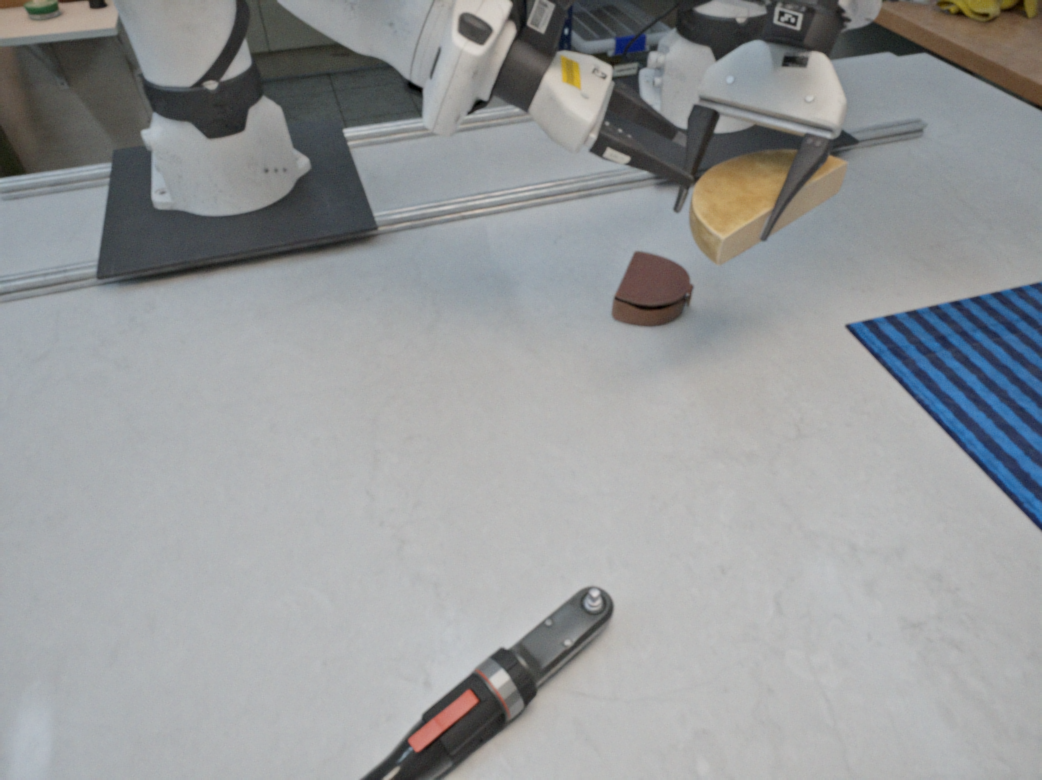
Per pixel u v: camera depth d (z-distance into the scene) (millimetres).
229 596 504
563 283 765
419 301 743
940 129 1026
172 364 675
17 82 1940
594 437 610
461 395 646
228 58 727
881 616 493
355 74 3449
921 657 472
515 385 655
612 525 546
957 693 456
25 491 570
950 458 593
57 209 873
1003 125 1035
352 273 778
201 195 801
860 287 760
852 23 495
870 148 984
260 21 3166
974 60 1292
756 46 504
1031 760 427
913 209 871
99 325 716
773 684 460
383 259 797
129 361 678
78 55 1942
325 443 605
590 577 515
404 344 695
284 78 3416
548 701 452
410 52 484
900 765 426
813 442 606
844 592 506
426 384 656
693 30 898
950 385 648
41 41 1621
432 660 471
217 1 696
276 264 790
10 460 592
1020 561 524
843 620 491
